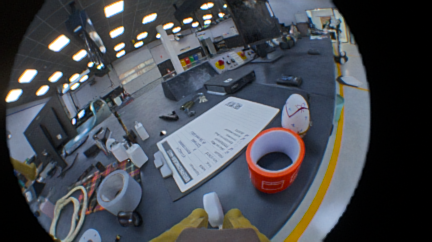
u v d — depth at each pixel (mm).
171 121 500
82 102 9919
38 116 431
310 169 126
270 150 203
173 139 382
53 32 1449
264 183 138
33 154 2138
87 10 1829
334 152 647
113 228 163
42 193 362
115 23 3772
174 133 409
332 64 300
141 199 228
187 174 249
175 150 334
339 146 633
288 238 395
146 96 1188
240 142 263
